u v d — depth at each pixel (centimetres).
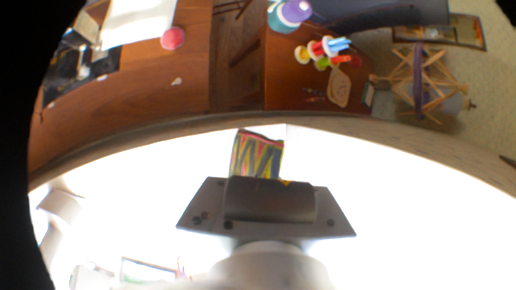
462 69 63.0
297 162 34.5
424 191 13.9
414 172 14.7
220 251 8.3
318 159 28.7
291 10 29.5
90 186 11.3
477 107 63.5
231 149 28.7
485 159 16.8
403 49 107.0
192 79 32.0
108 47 10.7
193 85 32.9
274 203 9.4
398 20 59.8
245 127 29.0
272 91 50.2
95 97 14.4
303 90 57.7
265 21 37.9
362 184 21.7
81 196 9.7
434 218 12.9
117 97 19.7
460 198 9.9
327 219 10.6
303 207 9.8
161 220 23.1
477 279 5.9
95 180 12.1
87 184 10.8
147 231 21.3
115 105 20.0
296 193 10.1
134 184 18.2
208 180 12.4
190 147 23.6
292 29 39.3
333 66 51.6
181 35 22.5
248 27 86.7
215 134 25.7
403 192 16.4
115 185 15.4
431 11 31.2
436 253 12.4
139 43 17.4
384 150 17.6
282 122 36.5
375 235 21.0
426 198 13.7
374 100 161.9
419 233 14.7
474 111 67.7
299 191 10.3
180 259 27.3
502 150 47.1
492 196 6.3
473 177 8.5
